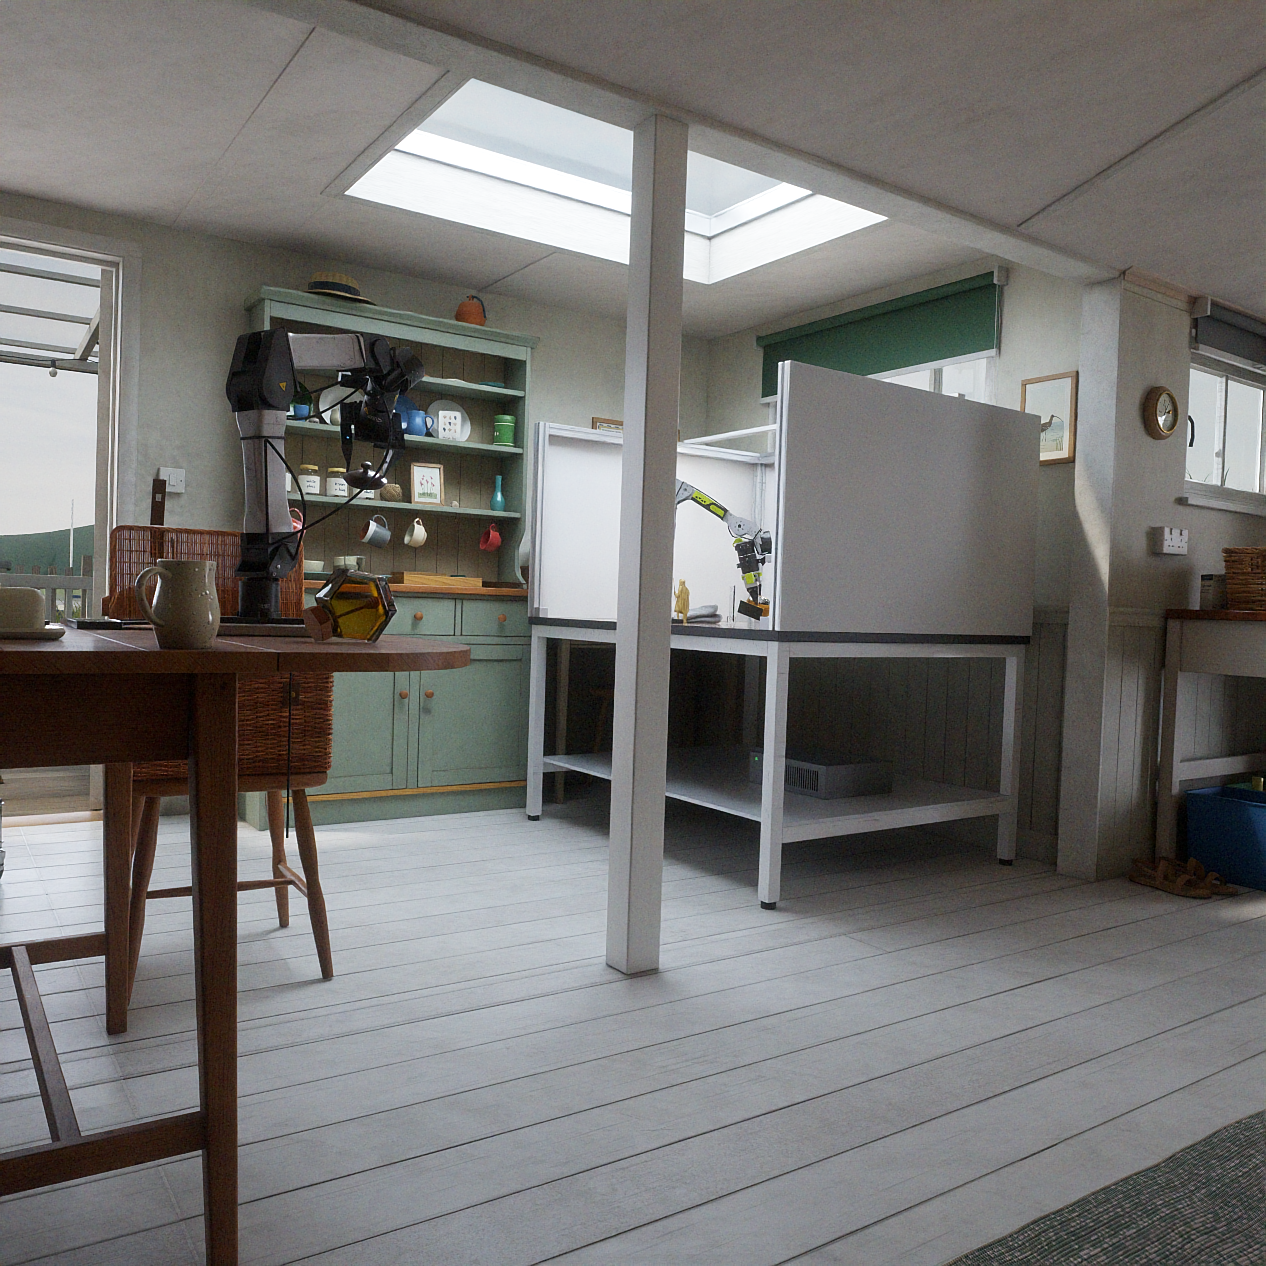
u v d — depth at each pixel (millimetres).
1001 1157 1585
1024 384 3615
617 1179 1492
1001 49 2216
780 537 2825
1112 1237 1370
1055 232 2967
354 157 3093
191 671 1161
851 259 3850
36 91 2719
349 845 3449
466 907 2800
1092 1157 1591
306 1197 1417
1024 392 3613
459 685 4003
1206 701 3622
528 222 3727
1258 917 2941
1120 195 2818
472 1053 1895
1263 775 3879
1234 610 3234
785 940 2611
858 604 2988
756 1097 1761
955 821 3840
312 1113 1651
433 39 1988
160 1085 1722
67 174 3272
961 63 2244
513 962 2385
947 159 2574
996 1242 1354
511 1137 1600
